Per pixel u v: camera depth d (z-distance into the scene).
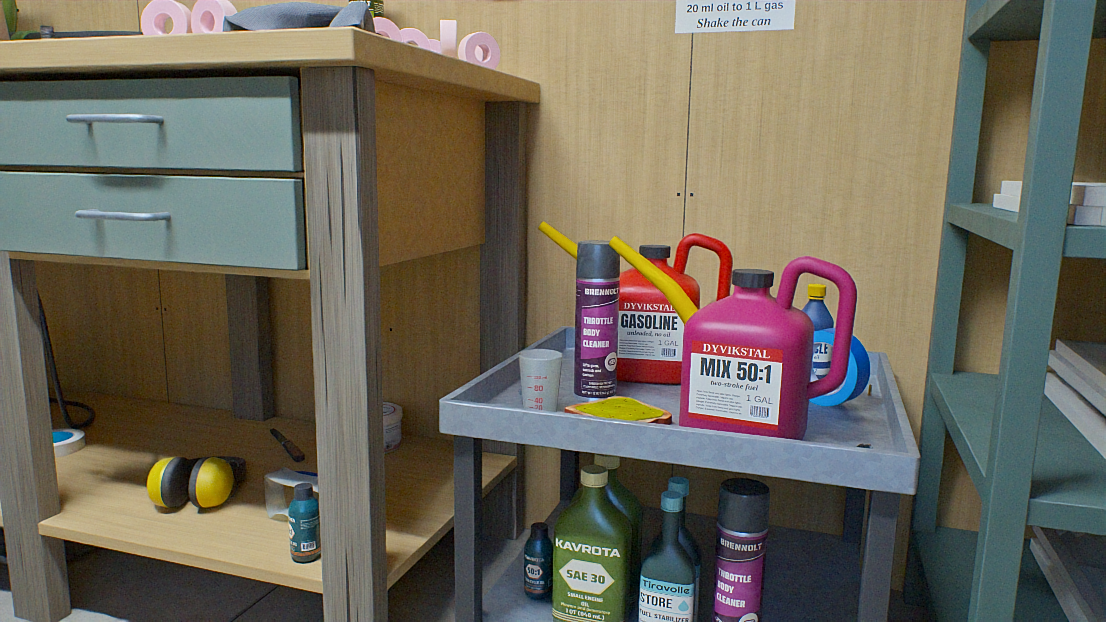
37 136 1.099
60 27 1.829
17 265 1.196
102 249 1.097
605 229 1.507
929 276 1.345
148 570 1.476
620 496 1.136
